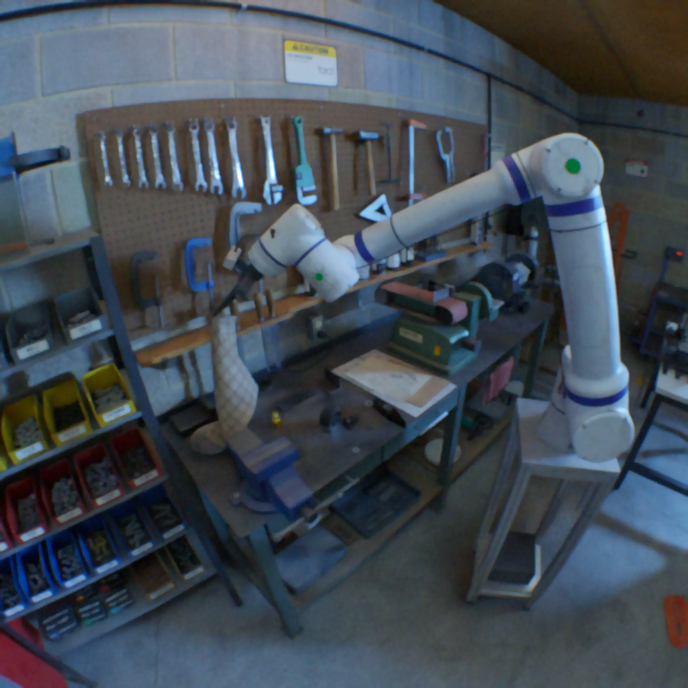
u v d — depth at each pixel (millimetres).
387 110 1465
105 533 1065
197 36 882
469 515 1877
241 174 1158
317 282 864
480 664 1155
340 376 1517
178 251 1109
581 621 1225
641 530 1570
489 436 2124
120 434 1070
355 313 1801
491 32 1774
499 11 1426
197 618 1386
